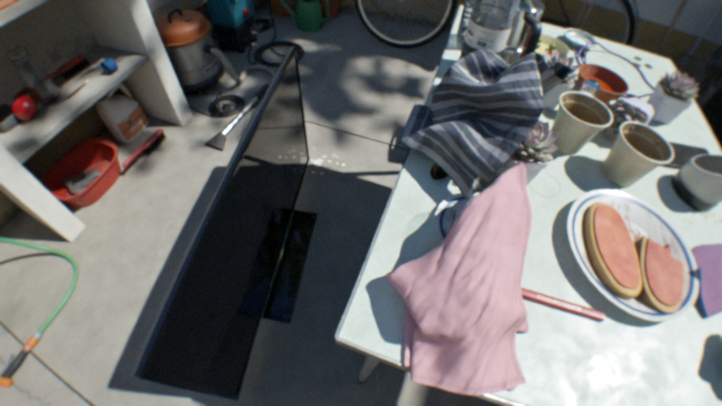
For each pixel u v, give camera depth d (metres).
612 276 0.366
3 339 0.953
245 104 1.811
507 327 0.319
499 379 0.316
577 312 0.360
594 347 0.337
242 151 0.740
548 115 0.614
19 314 1.019
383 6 2.494
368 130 1.663
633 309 0.345
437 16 2.387
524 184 0.380
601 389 0.306
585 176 0.510
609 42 0.841
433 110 0.538
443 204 0.463
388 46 2.228
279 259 1.153
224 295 0.727
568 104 0.541
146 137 1.641
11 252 1.184
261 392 0.911
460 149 0.453
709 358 0.310
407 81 1.949
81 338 0.985
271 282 1.090
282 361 0.972
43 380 0.883
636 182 0.500
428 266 0.352
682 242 0.400
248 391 0.912
